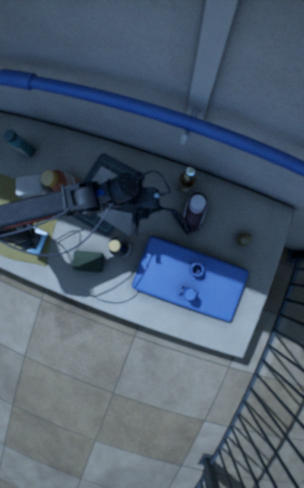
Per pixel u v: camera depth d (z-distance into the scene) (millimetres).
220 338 1132
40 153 1162
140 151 1162
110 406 1979
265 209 1153
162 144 1048
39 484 1941
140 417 1976
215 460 1959
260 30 385
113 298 1138
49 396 1980
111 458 1959
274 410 1977
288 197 1088
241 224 1150
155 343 2000
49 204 741
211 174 1178
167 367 1993
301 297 2013
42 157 1161
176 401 1982
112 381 1988
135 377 1989
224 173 1112
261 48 427
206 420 1975
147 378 1989
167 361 1995
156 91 700
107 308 1136
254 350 1998
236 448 1963
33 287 2014
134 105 662
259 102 591
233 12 355
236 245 1147
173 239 1147
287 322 2006
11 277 2017
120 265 1143
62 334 2001
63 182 1016
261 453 1960
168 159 1185
